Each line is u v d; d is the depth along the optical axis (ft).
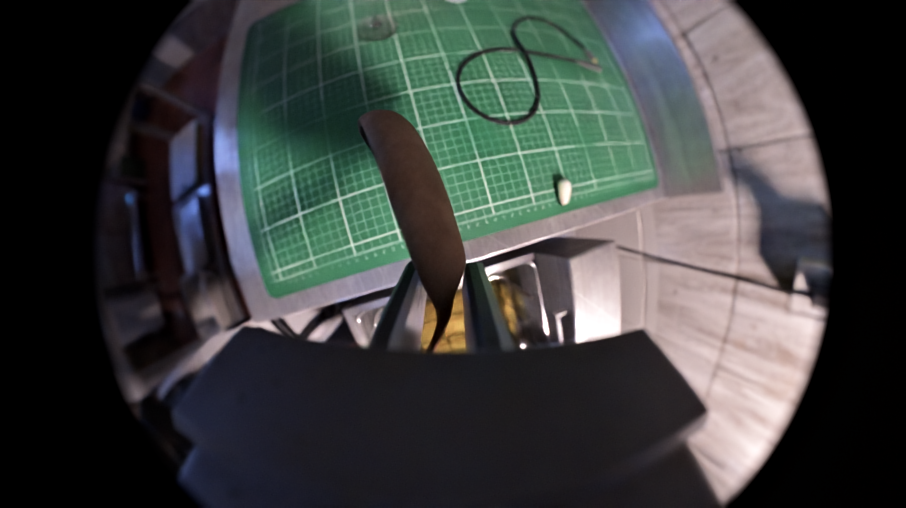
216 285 2.233
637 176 0.770
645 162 0.776
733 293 0.563
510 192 0.674
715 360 0.645
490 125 0.640
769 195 0.322
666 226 0.954
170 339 2.264
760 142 0.296
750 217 0.435
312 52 0.490
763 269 0.393
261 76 0.458
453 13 0.560
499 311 0.188
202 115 1.798
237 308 2.446
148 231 2.105
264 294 0.572
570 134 0.691
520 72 0.634
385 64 0.554
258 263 0.549
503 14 0.590
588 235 1.768
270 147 0.516
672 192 0.797
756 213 0.401
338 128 0.558
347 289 0.628
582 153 0.707
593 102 0.698
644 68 0.633
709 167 0.547
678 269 0.919
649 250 1.131
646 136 0.768
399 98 0.580
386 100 0.574
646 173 0.781
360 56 0.532
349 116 0.559
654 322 1.162
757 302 0.423
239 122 0.469
